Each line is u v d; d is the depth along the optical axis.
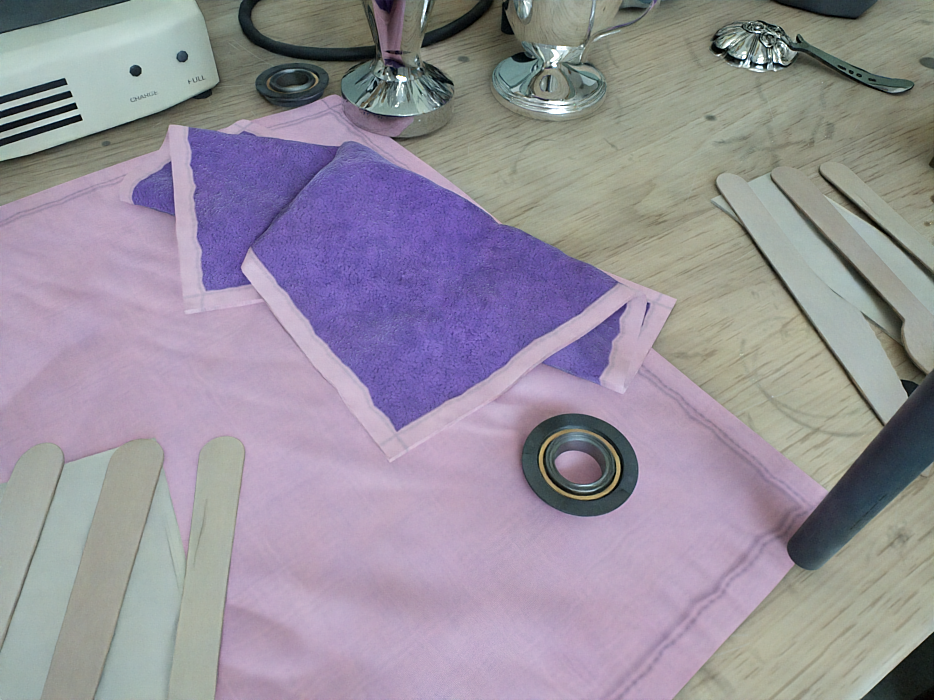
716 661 0.207
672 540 0.228
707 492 0.239
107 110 0.346
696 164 0.358
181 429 0.248
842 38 0.445
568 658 0.204
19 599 0.208
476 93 0.393
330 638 0.205
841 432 0.259
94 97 0.339
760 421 0.260
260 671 0.199
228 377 0.263
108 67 0.334
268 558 0.220
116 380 0.260
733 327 0.289
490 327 0.271
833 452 0.253
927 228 0.332
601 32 0.341
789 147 0.370
